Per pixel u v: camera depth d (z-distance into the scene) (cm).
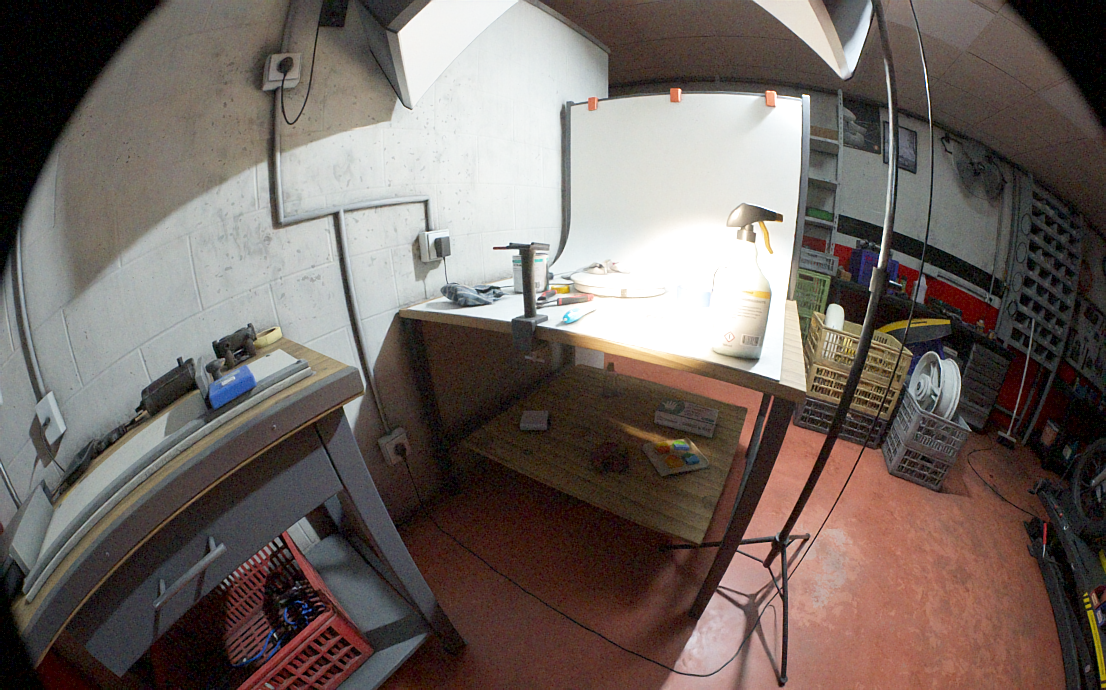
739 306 52.8
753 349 56.4
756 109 83.4
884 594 88.8
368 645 61.5
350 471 45.5
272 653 53.3
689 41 149.1
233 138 31.0
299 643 44.4
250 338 49.3
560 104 117.8
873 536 112.8
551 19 83.8
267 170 44.3
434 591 101.3
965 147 95.8
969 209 133.6
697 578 107.2
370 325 91.3
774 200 101.1
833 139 168.4
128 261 20.5
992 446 161.8
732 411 147.4
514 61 86.1
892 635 74.4
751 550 115.3
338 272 75.7
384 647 65.5
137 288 25.5
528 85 98.4
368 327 90.9
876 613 83.4
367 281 85.0
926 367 144.9
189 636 39.0
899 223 192.2
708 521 94.7
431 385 113.9
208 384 30.4
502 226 123.4
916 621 75.2
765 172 96.8
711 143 100.7
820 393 170.5
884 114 140.0
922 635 69.7
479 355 138.0
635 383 169.1
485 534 123.6
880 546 107.7
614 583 107.0
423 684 74.0
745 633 88.1
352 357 89.2
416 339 102.4
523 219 131.6
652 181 121.7
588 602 101.0
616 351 64.9
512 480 149.5
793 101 73.8
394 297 95.4
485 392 148.0
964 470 141.2
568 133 126.1
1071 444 96.2
